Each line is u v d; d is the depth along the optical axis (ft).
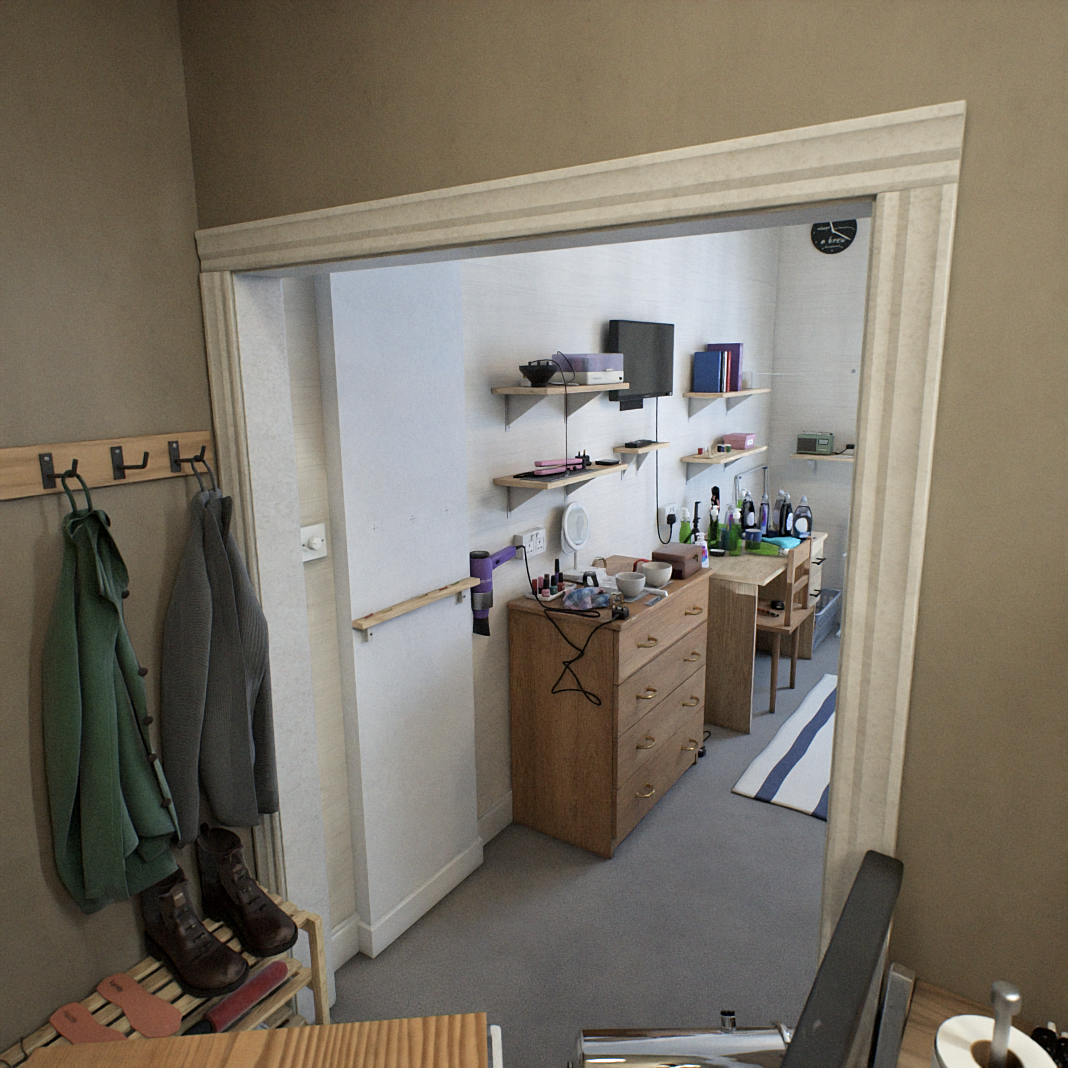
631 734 8.700
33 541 4.701
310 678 6.207
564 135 3.720
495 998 6.873
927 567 3.167
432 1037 3.471
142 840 5.082
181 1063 3.353
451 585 7.725
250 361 5.441
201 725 5.300
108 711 4.659
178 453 5.349
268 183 4.907
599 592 8.852
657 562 9.586
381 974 7.158
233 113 4.971
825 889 3.638
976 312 2.915
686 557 9.664
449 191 4.078
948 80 2.835
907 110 2.875
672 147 3.441
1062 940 3.135
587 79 3.605
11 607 4.638
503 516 8.759
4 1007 4.846
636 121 3.511
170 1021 4.895
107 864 4.719
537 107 3.773
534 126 3.800
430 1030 3.508
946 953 3.403
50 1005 5.084
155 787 4.949
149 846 5.099
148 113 5.002
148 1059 3.374
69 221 4.680
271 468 5.682
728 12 3.212
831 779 3.554
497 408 8.451
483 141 3.976
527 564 8.856
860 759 3.419
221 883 5.672
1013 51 2.716
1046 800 3.077
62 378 4.740
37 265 4.561
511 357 8.565
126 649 4.791
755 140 3.188
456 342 7.468
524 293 8.642
